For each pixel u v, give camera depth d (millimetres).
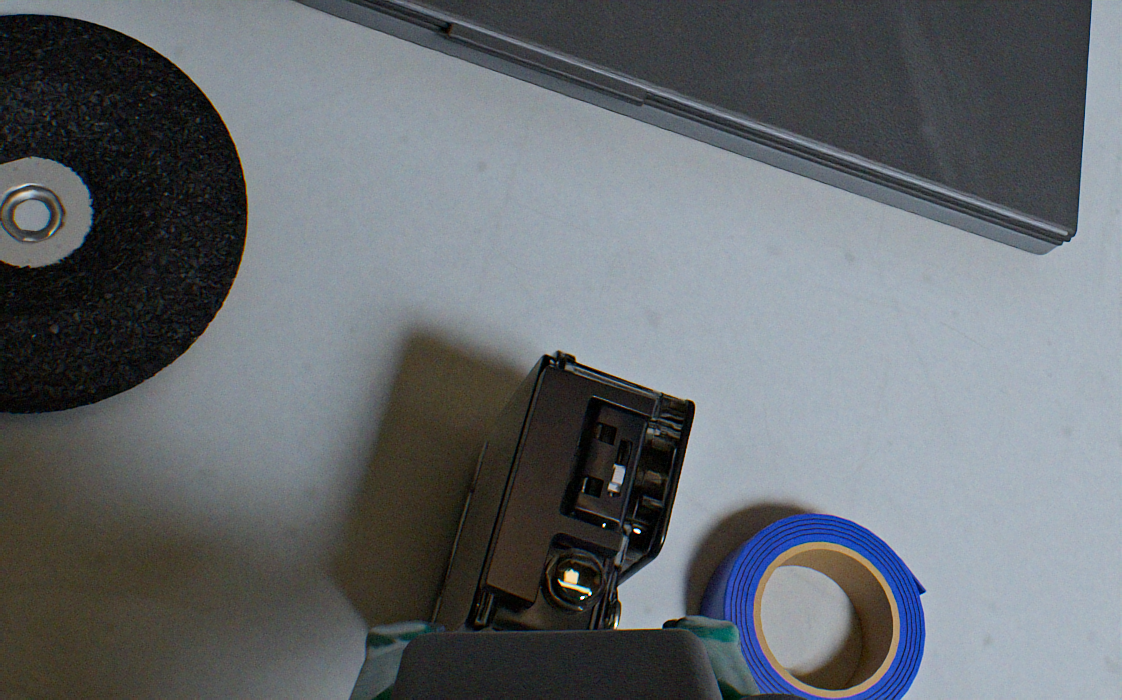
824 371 436
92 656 302
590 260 415
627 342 409
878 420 437
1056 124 494
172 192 349
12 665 292
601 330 407
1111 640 440
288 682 322
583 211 422
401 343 376
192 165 355
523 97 429
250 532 334
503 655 140
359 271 379
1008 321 478
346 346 368
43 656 296
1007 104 487
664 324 417
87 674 299
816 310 445
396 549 350
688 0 443
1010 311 481
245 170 375
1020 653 422
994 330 474
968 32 491
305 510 343
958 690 407
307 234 376
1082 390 480
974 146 474
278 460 345
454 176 406
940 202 470
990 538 436
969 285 478
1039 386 472
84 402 319
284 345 359
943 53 483
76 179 348
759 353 428
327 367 363
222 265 349
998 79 490
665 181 440
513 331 393
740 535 398
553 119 431
